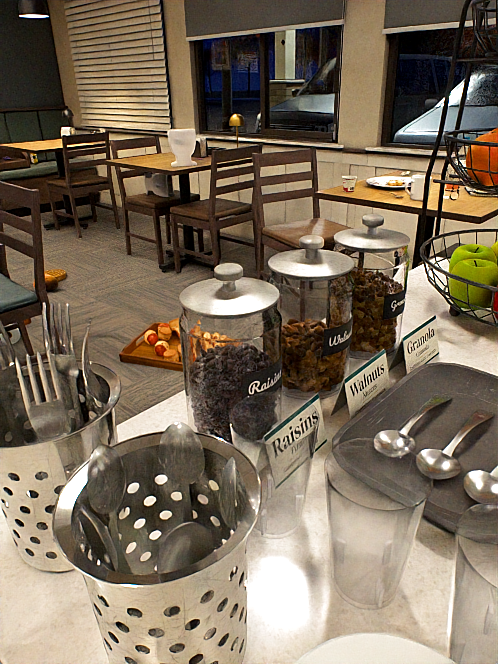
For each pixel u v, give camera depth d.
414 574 0.385
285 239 2.654
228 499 0.278
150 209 3.531
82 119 5.514
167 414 0.579
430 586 0.376
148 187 3.691
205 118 4.331
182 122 4.415
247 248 4.060
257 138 3.901
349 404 0.547
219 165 3.188
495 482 0.460
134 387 2.219
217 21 3.752
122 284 3.379
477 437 0.524
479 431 0.533
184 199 3.510
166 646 0.267
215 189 3.026
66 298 3.174
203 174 4.445
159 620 0.256
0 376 0.378
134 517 0.341
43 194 5.277
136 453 0.324
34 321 2.870
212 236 3.158
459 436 0.504
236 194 4.232
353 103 3.235
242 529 0.262
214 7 3.728
